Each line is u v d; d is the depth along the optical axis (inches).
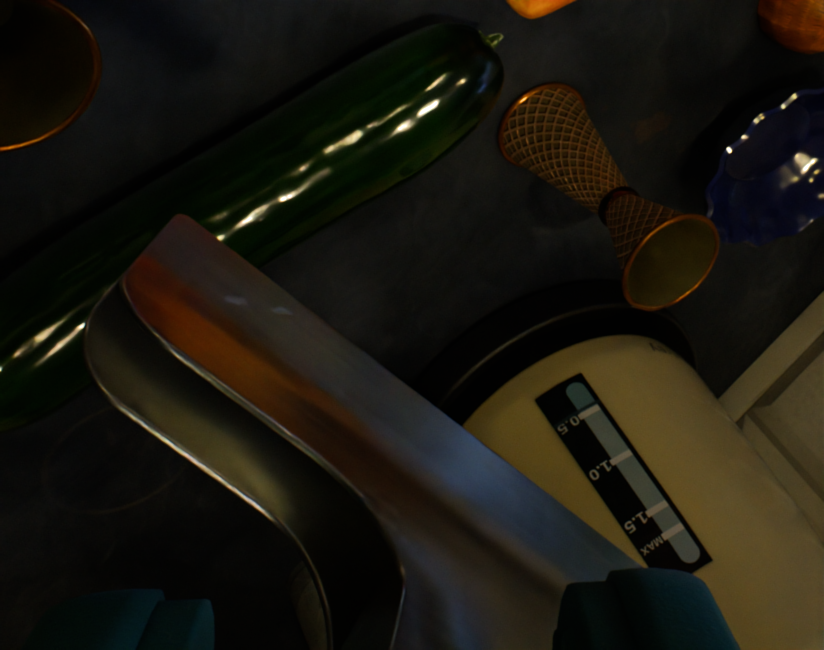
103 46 16.09
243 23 17.07
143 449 19.48
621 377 21.57
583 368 21.62
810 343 28.11
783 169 25.08
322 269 19.86
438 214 20.73
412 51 17.39
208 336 4.06
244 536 21.61
